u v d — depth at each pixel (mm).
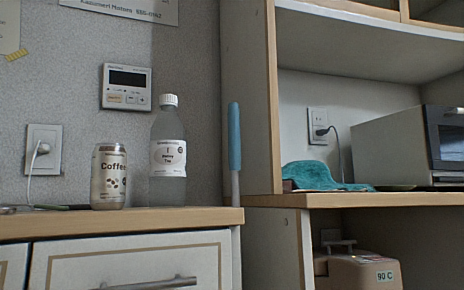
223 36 965
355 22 791
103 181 507
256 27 752
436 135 805
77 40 859
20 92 794
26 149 773
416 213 800
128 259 411
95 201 504
